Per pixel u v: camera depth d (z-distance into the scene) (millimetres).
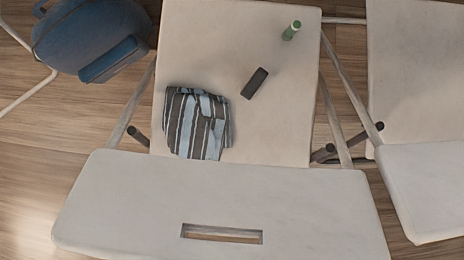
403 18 728
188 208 459
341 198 490
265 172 534
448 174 475
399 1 729
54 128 1163
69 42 793
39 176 1157
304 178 526
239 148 719
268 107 721
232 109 721
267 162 717
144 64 1171
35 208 1152
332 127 676
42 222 1151
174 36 726
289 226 441
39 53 800
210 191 491
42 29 752
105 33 856
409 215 412
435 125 720
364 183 519
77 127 1163
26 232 1149
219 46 725
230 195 487
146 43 1093
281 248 408
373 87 724
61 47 790
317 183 517
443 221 394
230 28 726
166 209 453
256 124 720
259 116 720
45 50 782
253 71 723
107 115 1165
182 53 725
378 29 727
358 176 533
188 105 699
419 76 724
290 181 519
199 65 724
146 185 489
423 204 427
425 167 494
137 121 1164
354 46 1173
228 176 521
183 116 697
